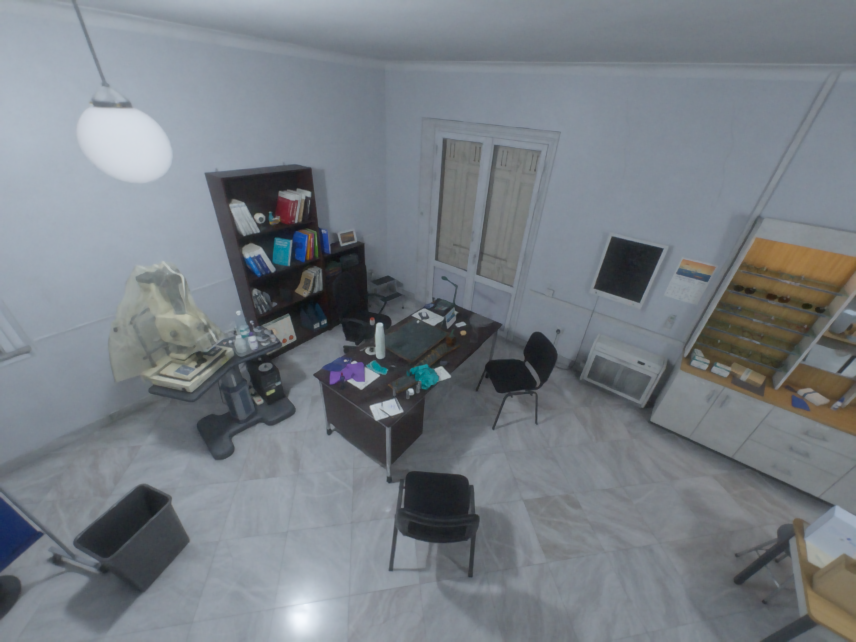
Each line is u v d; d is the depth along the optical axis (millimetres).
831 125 2351
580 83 3087
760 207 2702
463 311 3814
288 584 2230
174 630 2009
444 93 3863
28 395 2666
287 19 2084
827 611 1655
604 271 3545
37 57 2130
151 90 2596
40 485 2662
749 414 2960
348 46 3070
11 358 2508
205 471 2843
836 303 2587
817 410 2760
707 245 3014
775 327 2933
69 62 2237
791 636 1766
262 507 2629
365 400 2611
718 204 2862
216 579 2229
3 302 2319
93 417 3066
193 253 3231
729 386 2955
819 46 1756
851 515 1808
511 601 2229
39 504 2545
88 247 2633
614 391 3853
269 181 3523
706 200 2897
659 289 3375
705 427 3219
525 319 4426
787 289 2790
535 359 3437
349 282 3848
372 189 4722
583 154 3296
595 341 3752
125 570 1981
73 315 2707
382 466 2984
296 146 3648
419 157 4392
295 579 2256
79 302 2707
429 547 2468
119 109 1263
